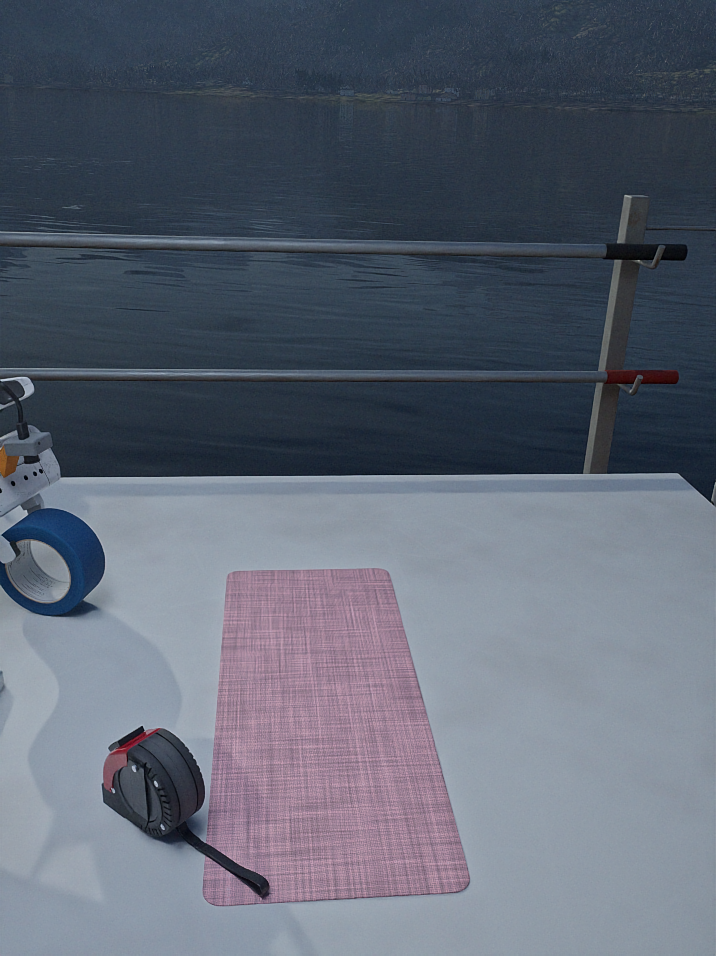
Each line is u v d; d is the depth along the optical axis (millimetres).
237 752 800
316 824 724
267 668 918
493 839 718
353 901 658
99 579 1009
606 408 1910
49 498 1285
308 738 820
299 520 1246
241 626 989
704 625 1028
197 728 830
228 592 1056
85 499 1286
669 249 1716
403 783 771
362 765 790
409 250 1668
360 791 760
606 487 1393
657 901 668
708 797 771
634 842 721
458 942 629
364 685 897
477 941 631
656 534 1244
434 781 774
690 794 773
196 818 728
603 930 643
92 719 837
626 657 962
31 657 925
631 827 735
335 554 1156
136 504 1276
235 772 776
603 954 625
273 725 836
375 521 1251
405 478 1399
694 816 750
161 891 661
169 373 1717
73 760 786
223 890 662
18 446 934
